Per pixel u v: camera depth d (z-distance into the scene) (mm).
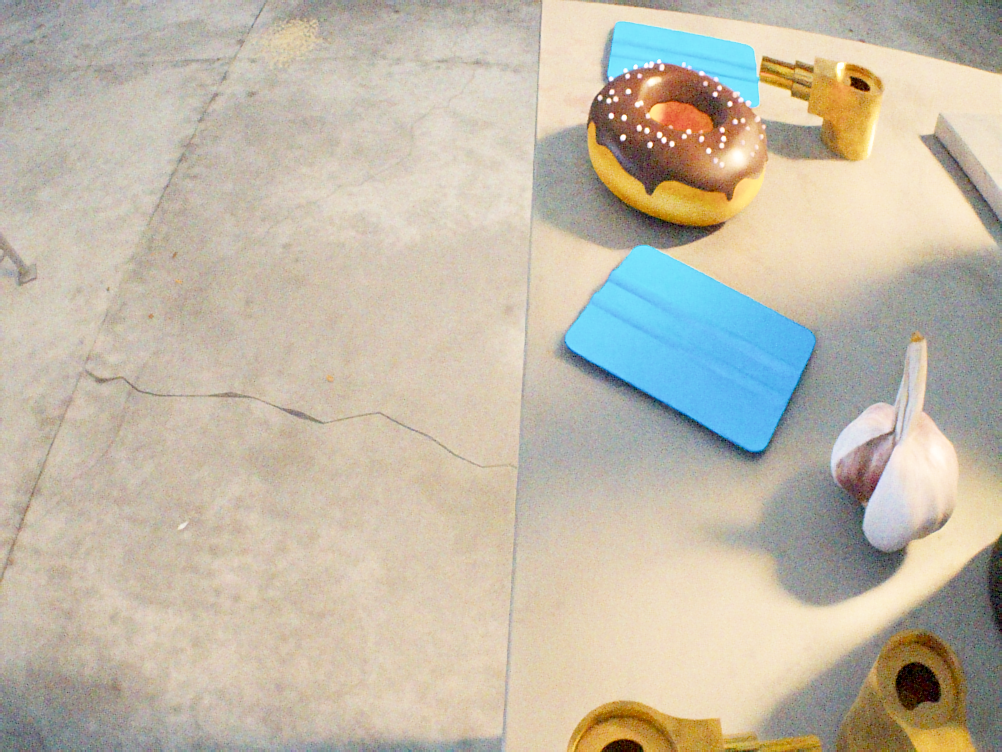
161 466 1472
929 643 278
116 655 1239
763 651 322
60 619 1267
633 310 431
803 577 343
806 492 370
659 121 507
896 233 491
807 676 315
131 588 1316
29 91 2306
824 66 527
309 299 1746
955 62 2603
